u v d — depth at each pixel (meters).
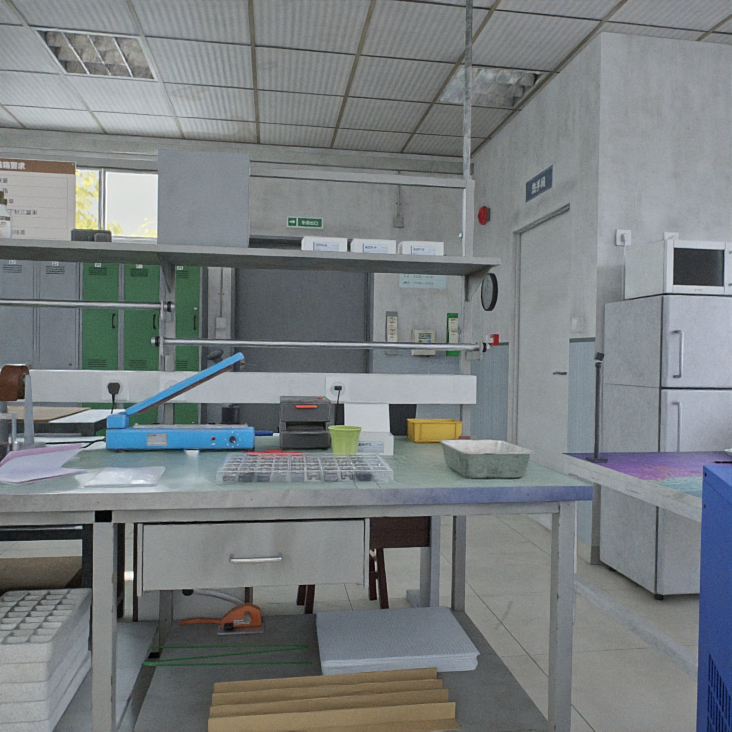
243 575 1.341
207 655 1.898
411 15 3.254
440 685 1.693
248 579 1.343
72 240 1.972
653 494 2.048
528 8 3.172
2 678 1.458
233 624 2.082
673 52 3.444
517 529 4.109
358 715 1.545
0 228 1.813
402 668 1.806
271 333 5.514
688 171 3.468
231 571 1.337
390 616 2.094
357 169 5.404
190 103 4.445
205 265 2.131
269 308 5.508
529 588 3.054
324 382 2.152
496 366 4.890
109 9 3.241
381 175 2.225
